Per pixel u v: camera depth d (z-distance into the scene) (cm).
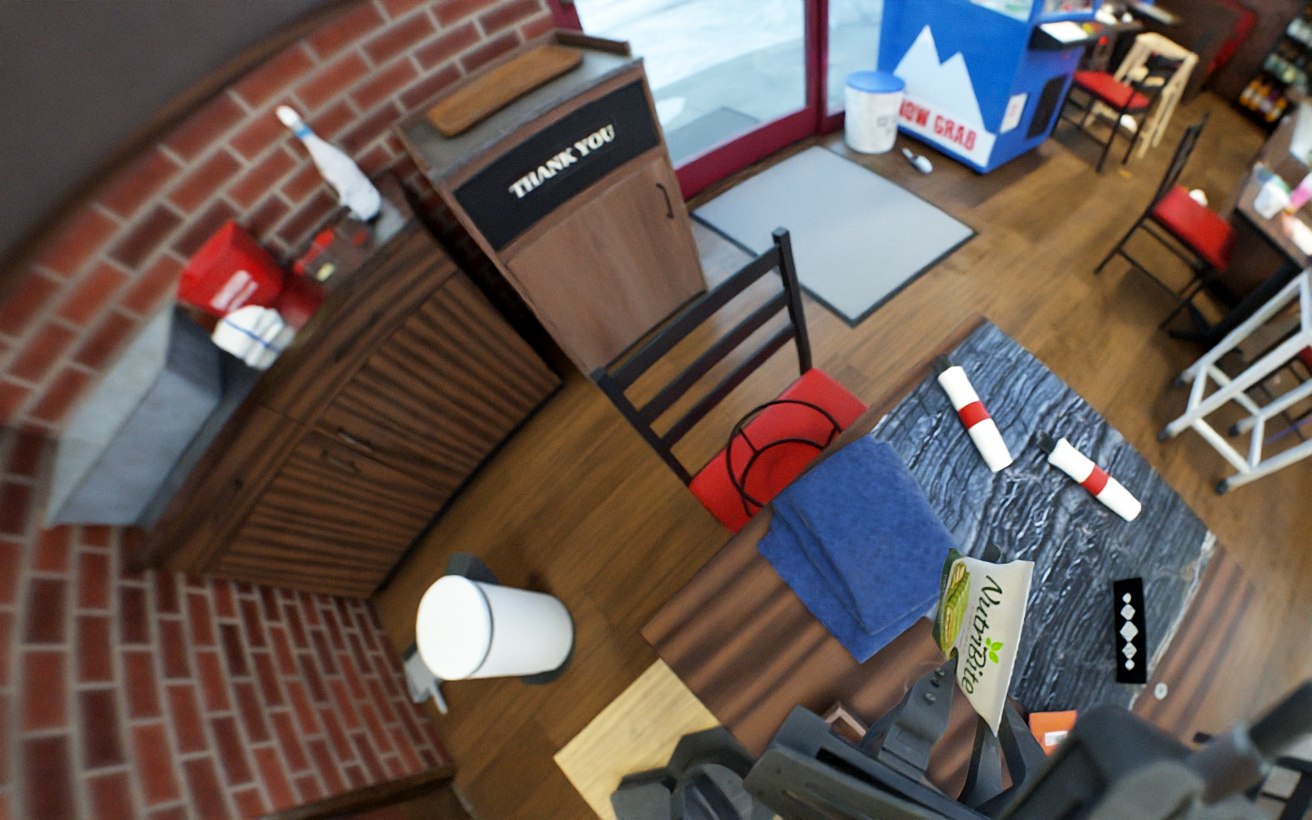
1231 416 153.1
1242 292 159.4
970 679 19.5
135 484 37.9
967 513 59.7
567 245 99.5
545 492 137.8
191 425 44.9
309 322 55.0
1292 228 91.8
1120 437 63.7
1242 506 141.0
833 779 12.0
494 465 140.4
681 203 118.3
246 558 64.8
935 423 63.4
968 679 19.7
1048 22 108.8
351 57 46.0
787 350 153.7
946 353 67.3
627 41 67.5
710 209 175.9
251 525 63.2
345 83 48.8
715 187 181.5
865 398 148.7
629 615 127.4
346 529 92.9
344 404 74.1
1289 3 178.4
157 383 35.5
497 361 110.3
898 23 137.7
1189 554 58.4
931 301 161.8
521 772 111.3
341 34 41.3
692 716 67.8
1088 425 64.1
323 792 59.5
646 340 155.0
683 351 153.5
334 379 68.2
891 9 132.8
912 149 194.9
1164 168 212.6
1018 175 192.2
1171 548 58.7
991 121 155.9
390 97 59.1
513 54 73.2
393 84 57.3
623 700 68.1
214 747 41.9
